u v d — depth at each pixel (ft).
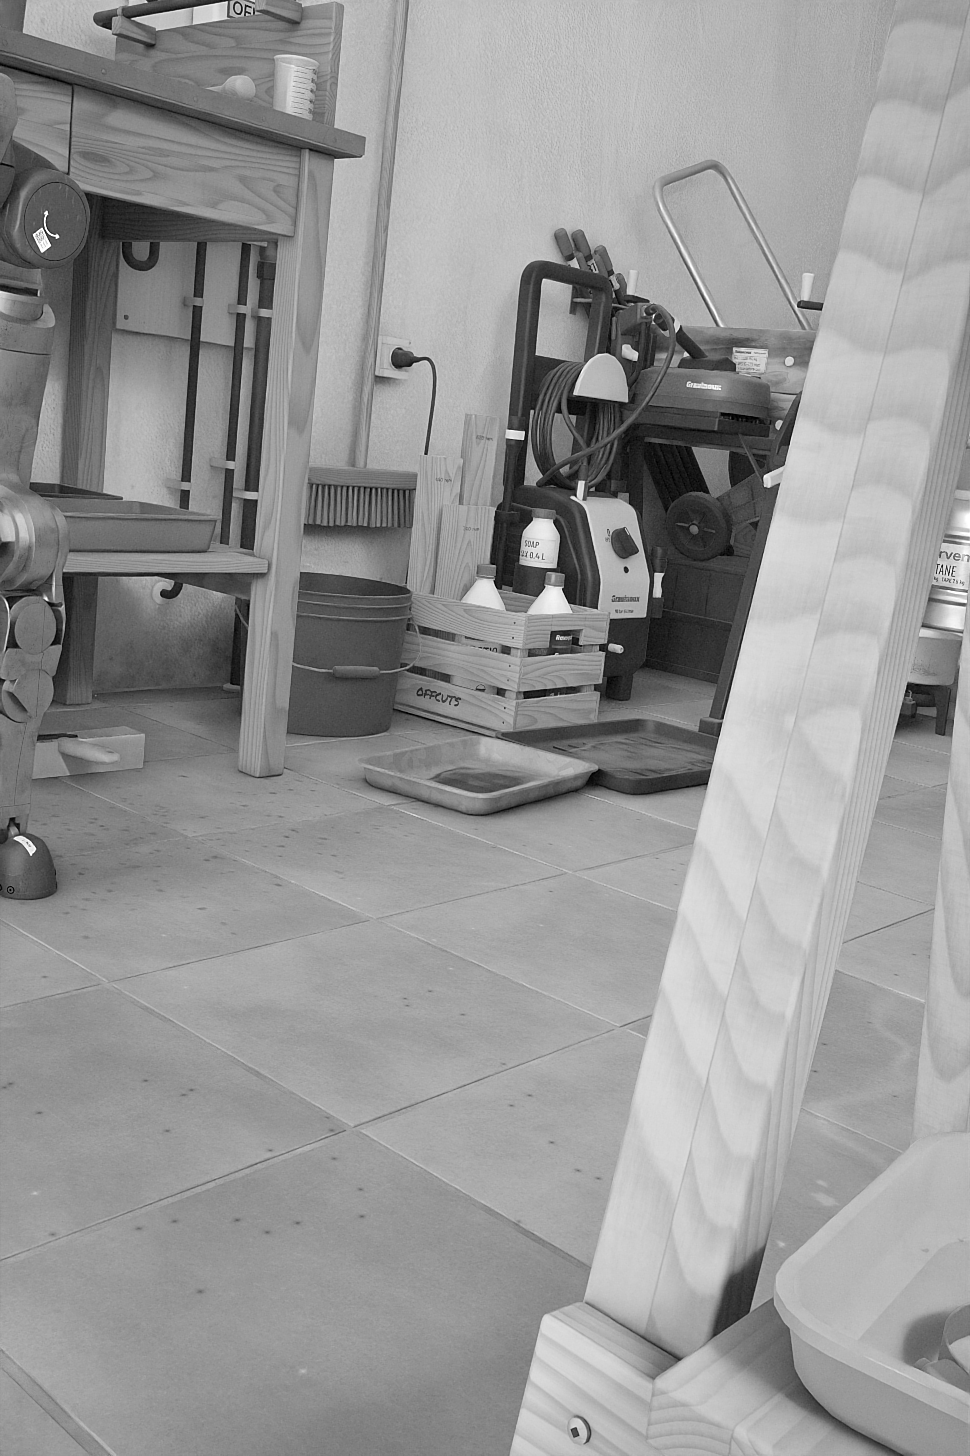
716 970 1.237
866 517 1.184
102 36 7.280
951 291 1.154
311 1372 2.588
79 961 4.306
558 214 9.981
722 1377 1.112
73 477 7.448
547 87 9.647
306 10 6.247
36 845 4.800
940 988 1.705
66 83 5.277
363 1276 2.894
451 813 6.408
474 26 9.064
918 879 6.196
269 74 6.440
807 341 9.506
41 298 4.555
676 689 10.384
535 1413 1.245
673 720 9.185
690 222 11.084
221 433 8.330
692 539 10.994
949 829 1.646
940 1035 1.720
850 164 12.524
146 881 5.074
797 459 1.230
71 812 5.784
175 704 8.004
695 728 9.005
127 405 7.838
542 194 9.825
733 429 9.301
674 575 11.008
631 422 8.700
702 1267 1.220
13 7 5.042
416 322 9.237
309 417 6.385
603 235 10.371
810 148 12.040
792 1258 1.130
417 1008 4.242
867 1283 1.226
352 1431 2.450
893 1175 1.282
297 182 6.114
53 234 4.421
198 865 5.311
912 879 6.185
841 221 12.620
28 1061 3.644
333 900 5.110
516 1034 4.139
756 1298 2.972
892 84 1.204
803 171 12.032
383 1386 2.573
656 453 11.078
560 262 10.095
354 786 6.680
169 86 5.422
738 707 1.246
